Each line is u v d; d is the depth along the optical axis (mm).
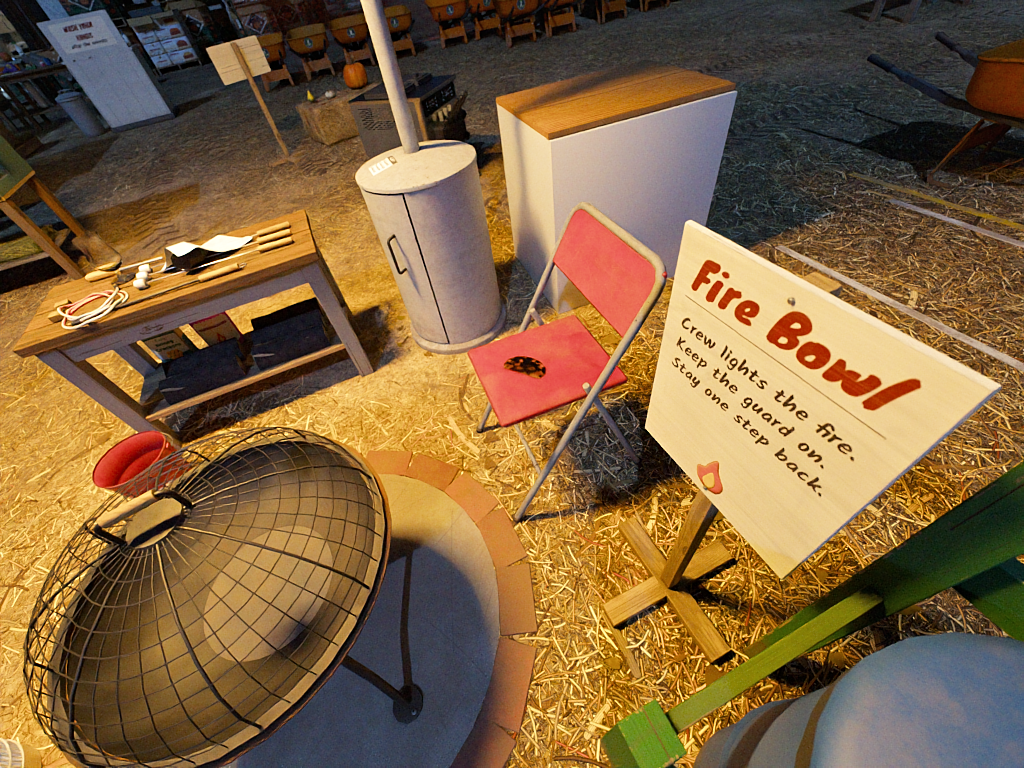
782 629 846
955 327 1641
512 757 967
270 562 1009
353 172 3774
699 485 746
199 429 1830
